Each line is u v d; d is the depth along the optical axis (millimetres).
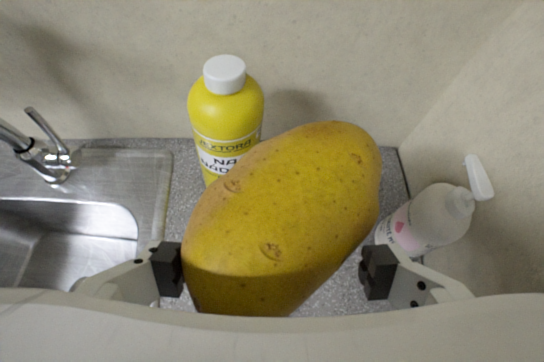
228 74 195
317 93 345
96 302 52
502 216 236
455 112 314
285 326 52
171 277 89
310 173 96
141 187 365
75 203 344
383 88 334
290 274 81
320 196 93
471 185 218
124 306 53
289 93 344
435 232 251
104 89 306
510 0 212
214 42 265
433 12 226
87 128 374
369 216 102
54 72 267
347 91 341
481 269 257
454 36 249
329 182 96
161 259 88
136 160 384
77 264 442
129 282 78
